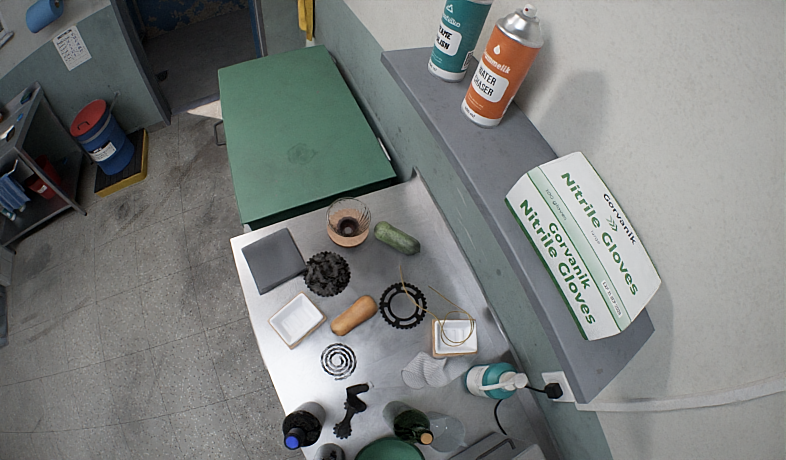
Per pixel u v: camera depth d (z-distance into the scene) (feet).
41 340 3.689
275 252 2.735
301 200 2.982
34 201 4.446
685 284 0.908
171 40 8.536
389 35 2.659
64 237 4.901
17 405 2.594
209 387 4.393
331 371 2.379
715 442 0.636
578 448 1.760
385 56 1.618
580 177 1.115
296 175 3.101
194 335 4.752
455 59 1.442
